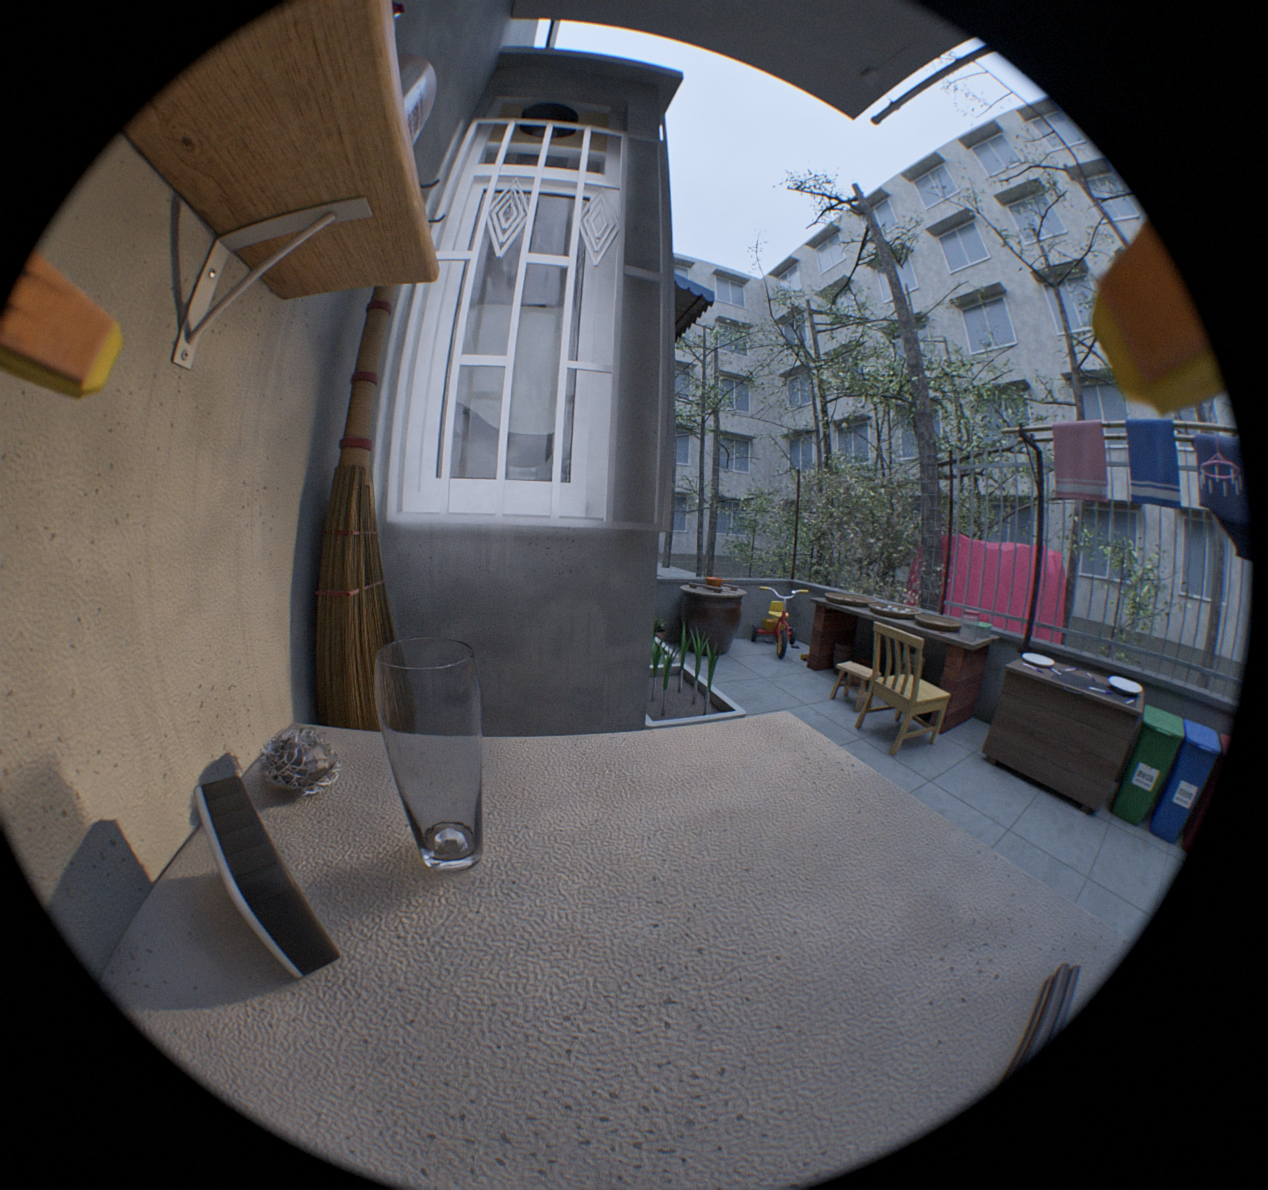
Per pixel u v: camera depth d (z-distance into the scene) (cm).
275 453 30.4
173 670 16.4
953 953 8.3
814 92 52.0
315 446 39.1
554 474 70.1
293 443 33.8
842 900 16.1
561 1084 6.2
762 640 368.5
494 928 15.7
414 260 23.9
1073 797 62.1
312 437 38.0
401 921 14.6
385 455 66.5
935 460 330.9
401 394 62.2
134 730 11.1
